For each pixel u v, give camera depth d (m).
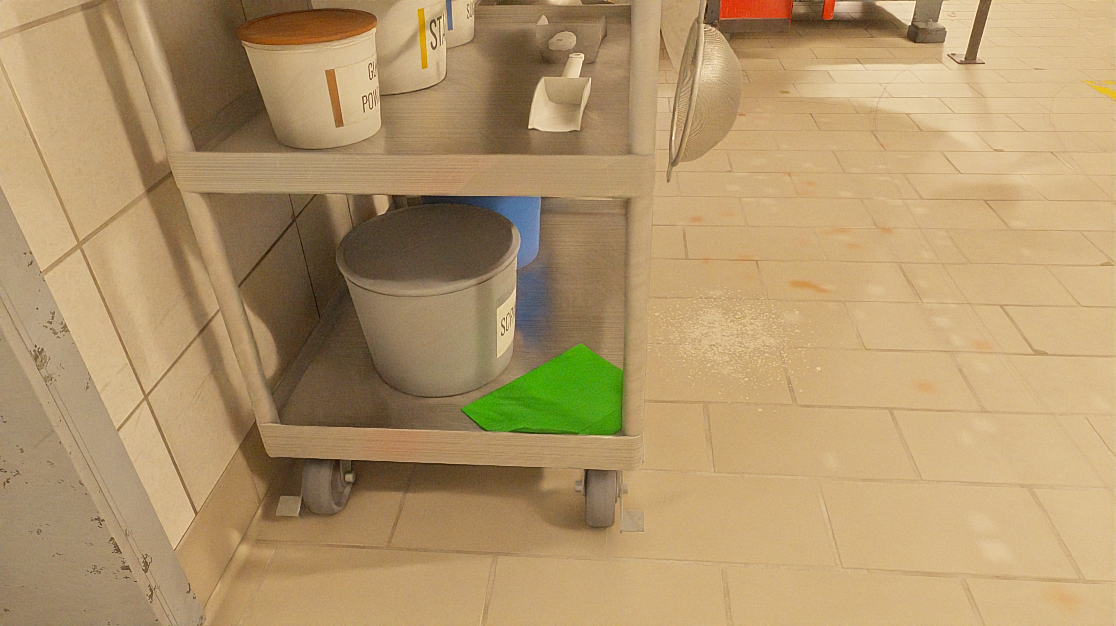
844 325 1.335
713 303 1.405
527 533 0.965
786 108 2.308
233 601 0.891
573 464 0.874
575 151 0.737
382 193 0.700
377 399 0.950
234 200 0.917
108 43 0.689
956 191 1.784
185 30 0.808
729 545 0.941
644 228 0.701
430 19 0.880
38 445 0.644
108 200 0.694
